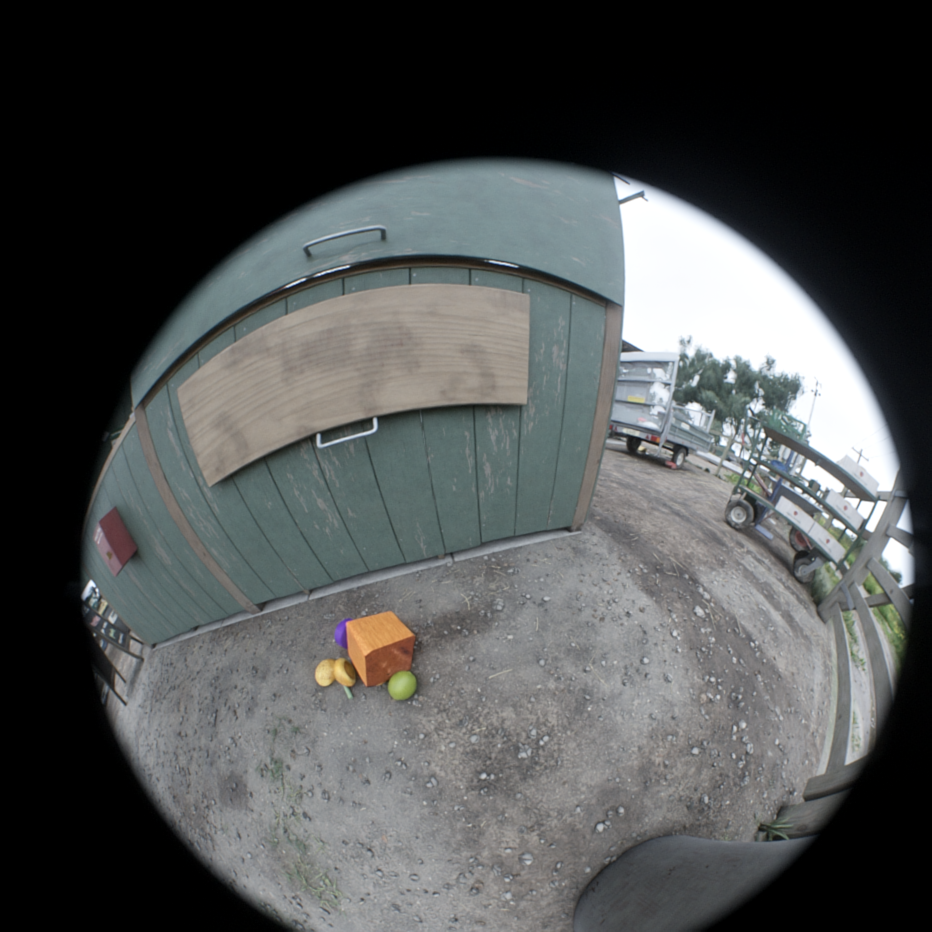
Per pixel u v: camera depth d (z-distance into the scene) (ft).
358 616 1.788
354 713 1.129
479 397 1.258
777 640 1.230
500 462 1.802
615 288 0.655
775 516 5.946
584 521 2.787
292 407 0.766
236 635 1.380
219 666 1.034
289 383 0.645
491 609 1.895
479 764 0.972
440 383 1.099
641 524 3.178
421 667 1.459
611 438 16.946
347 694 1.200
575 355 1.229
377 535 1.824
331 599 1.931
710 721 0.928
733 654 1.298
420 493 1.731
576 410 1.635
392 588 2.077
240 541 1.141
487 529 2.288
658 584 2.067
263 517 1.169
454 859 0.491
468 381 1.149
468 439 1.557
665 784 0.704
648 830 0.494
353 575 2.204
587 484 2.332
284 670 1.246
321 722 1.020
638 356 5.368
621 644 1.572
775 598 1.735
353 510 1.565
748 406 1.927
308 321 0.412
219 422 0.464
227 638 1.319
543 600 1.957
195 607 1.046
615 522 3.184
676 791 0.637
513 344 1.018
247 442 0.708
